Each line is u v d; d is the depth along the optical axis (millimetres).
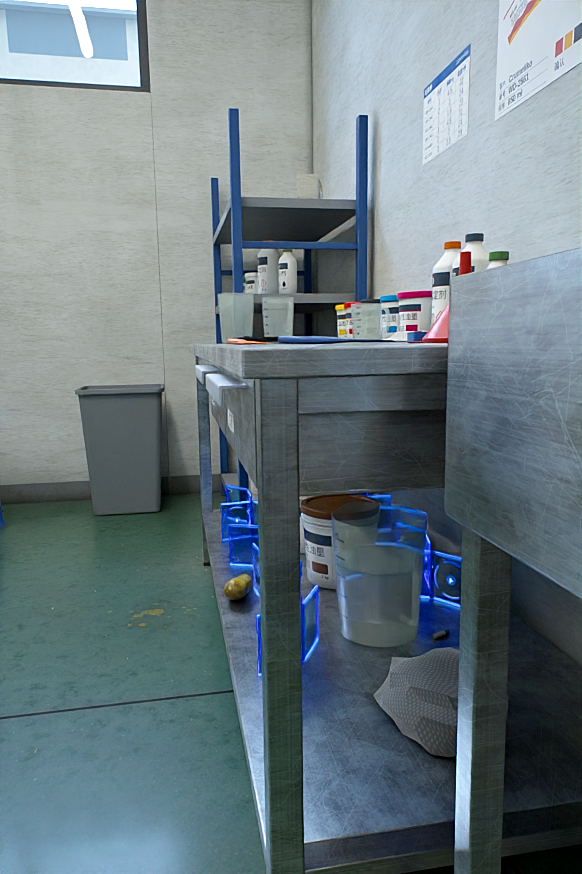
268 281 2564
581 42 1189
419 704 978
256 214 2468
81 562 2407
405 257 2097
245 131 3240
